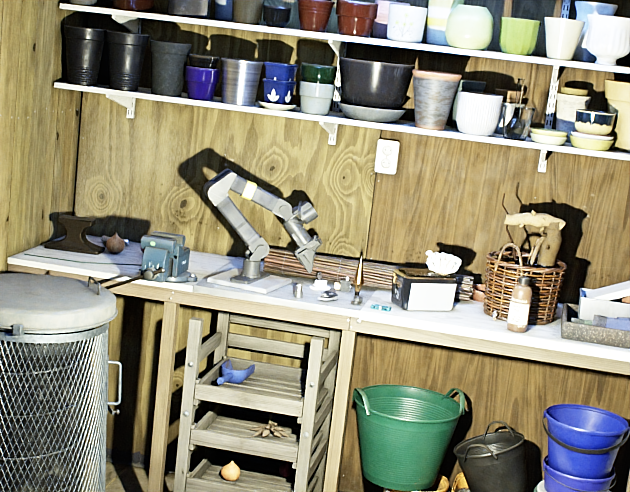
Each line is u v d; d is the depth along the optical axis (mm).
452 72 4397
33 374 3566
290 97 4292
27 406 3576
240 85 4262
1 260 4211
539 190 4405
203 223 4691
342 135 4520
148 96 4335
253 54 4538
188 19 4257
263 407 4176
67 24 4472
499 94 4270
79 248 4457
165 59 4295
